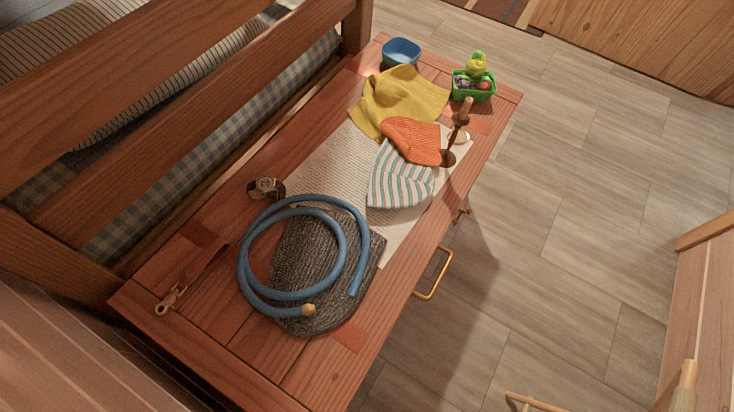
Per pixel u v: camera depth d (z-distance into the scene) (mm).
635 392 1095
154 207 816
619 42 1812
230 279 682
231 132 923
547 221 1379
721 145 1643
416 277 708
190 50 621
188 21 590
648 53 1776
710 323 1045
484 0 2099
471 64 901
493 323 1171
